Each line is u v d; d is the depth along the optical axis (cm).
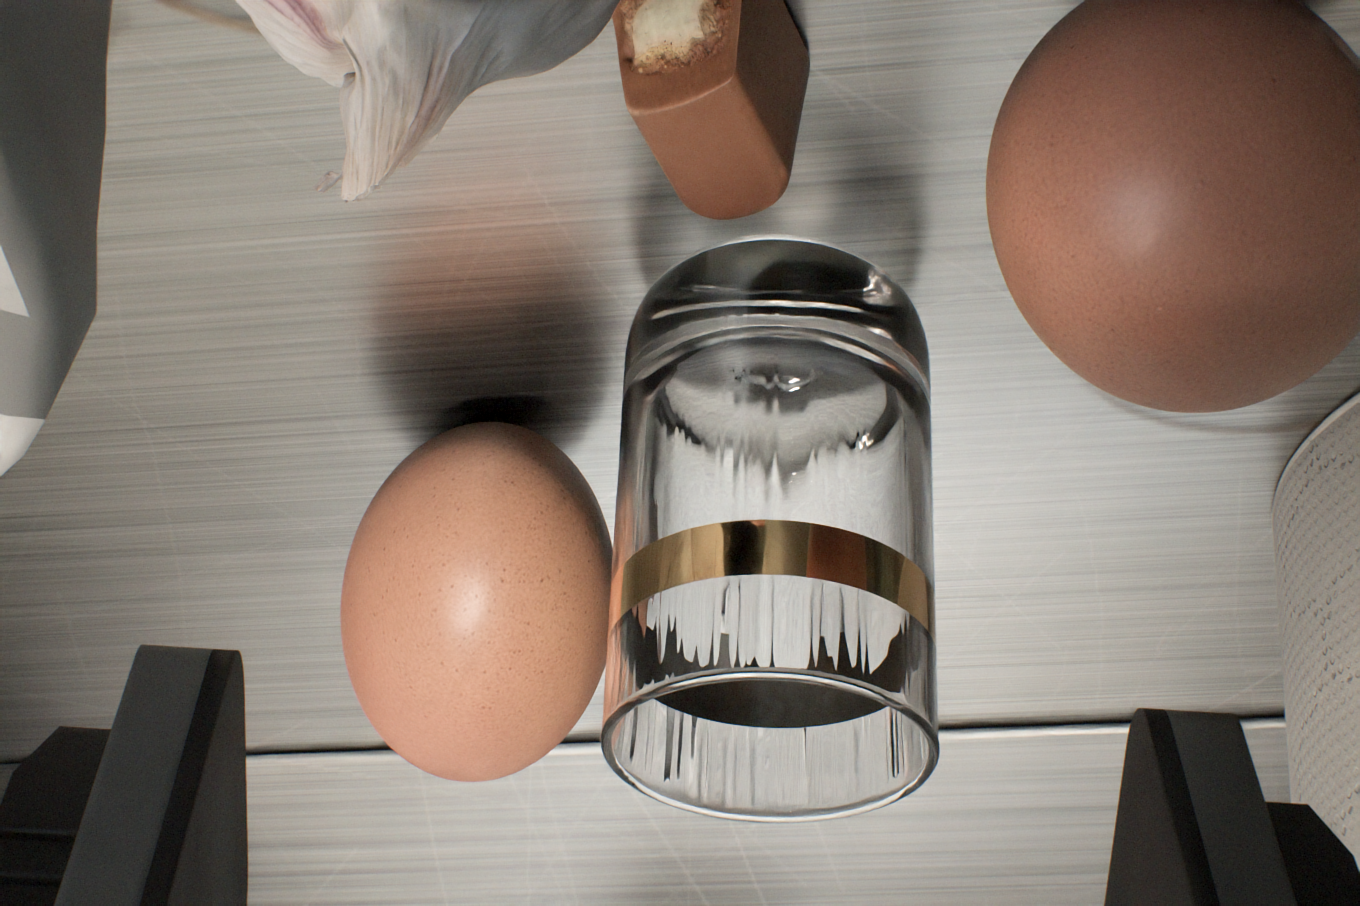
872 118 33.2
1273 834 16.0
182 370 39.3
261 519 43.4
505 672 38.0
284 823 51.1
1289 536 39.9
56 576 45.6
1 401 8.9
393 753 51.3
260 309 37.7
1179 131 27.6
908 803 48.8
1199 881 15.6
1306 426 39.3
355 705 49.8
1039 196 28.3
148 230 36.1
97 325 38.3
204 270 36.9
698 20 30.0
